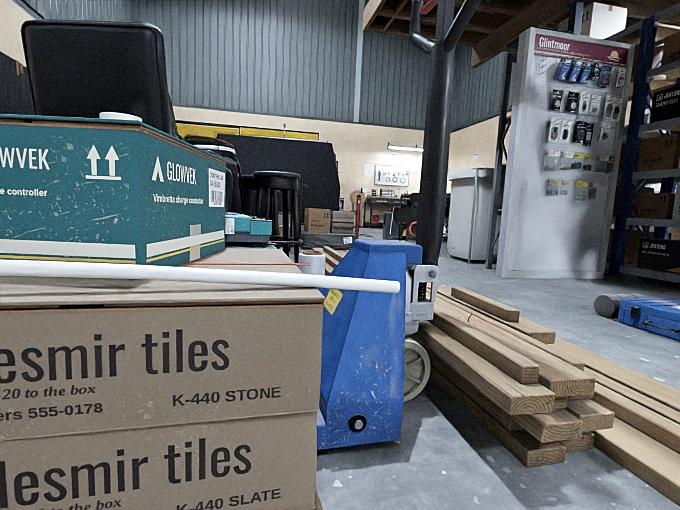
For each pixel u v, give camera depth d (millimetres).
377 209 11435
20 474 372
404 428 900
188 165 597
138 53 1305
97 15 7427
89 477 389
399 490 699
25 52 1330
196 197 635
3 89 2010
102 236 460
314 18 10344
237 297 404
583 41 3014
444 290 1598
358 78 10800
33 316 357
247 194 3027
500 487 719
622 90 3163
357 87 10827
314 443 457
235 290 436
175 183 551
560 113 3083
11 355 355
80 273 386
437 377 1140
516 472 763
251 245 933
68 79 1325
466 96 10855
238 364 411
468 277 3099
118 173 450
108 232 459
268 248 885
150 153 476
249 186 3016
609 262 3578
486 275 3245
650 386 1017
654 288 2984
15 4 4916
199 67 9901
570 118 3109
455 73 11398
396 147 10761
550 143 3100
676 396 965
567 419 758
